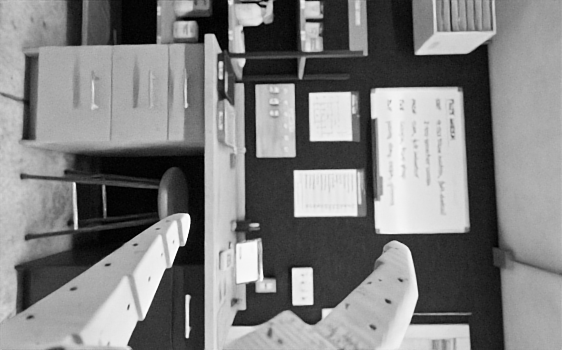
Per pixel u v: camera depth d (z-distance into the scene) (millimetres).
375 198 1870
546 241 1534
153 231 100
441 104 1914
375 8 1967
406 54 1947
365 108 1930
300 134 1926
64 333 62
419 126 1907
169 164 1927
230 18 1610
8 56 1331
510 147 1765
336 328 67
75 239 1744
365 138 1919
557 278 1475
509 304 1791
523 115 1667
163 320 1302
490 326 1843
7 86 1324
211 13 1865
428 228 1870
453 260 1868
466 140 1910
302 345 50
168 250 102
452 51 1859
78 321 65
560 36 1440
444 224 1870
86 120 1357
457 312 1850
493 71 1896
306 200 1896
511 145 1757
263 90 1930
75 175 1752
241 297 1857
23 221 1395
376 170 1842
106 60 1372
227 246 1569
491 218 1880
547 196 1524
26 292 1386
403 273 86
